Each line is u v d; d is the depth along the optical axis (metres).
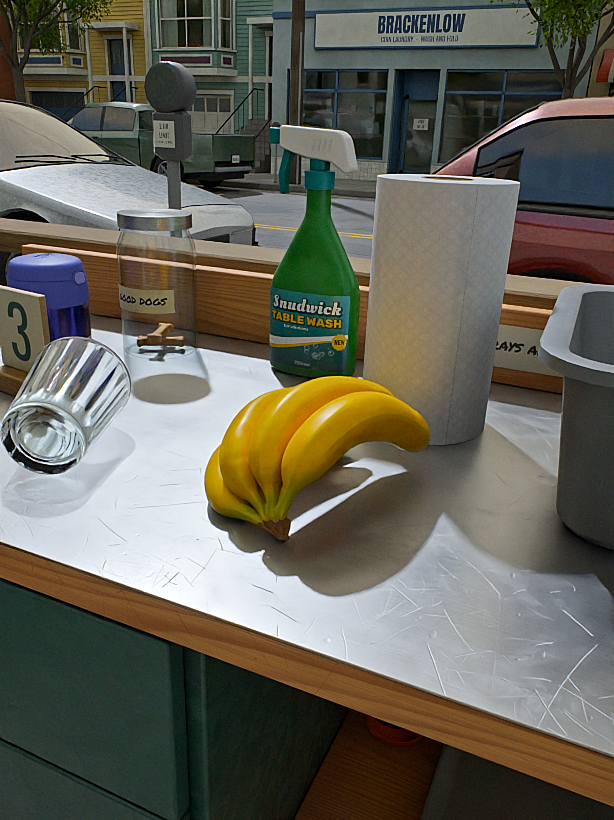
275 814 0.647
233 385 0.751
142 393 0.718
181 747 0.467
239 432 0.487
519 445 0.631
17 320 0.682
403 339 0.596
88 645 0.456
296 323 0.761
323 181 0.710
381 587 0.424
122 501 0.509
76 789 0.525
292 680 0.386
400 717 0.362
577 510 0.467
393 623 0.393
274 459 0.457
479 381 0.616
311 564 0.444
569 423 0.450
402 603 0.410
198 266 0.917
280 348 0.783
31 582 0.457
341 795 0.731
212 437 0.622
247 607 0.401
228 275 0.889
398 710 0.361
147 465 0.565
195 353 0.853
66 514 0.489
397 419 0.501
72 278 0.725
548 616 0.404
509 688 0.350
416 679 0.353
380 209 0.586
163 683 0.437
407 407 0.519
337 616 0.397
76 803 0.532
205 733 0.468
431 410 0.611
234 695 0.500
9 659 0.502
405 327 0.591
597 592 0.428
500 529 0.493
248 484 0.472
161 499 0.514
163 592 0.411
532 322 0.749
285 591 0.417
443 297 0.572
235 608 0.400
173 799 0.476
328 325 0.748
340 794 0.733
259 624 0.388
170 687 0.438
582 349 0.631
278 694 0.590
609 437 0.429
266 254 1.010
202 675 0.448
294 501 0.519
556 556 0.463
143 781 0.484
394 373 0.612
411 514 0.508
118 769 0.492
